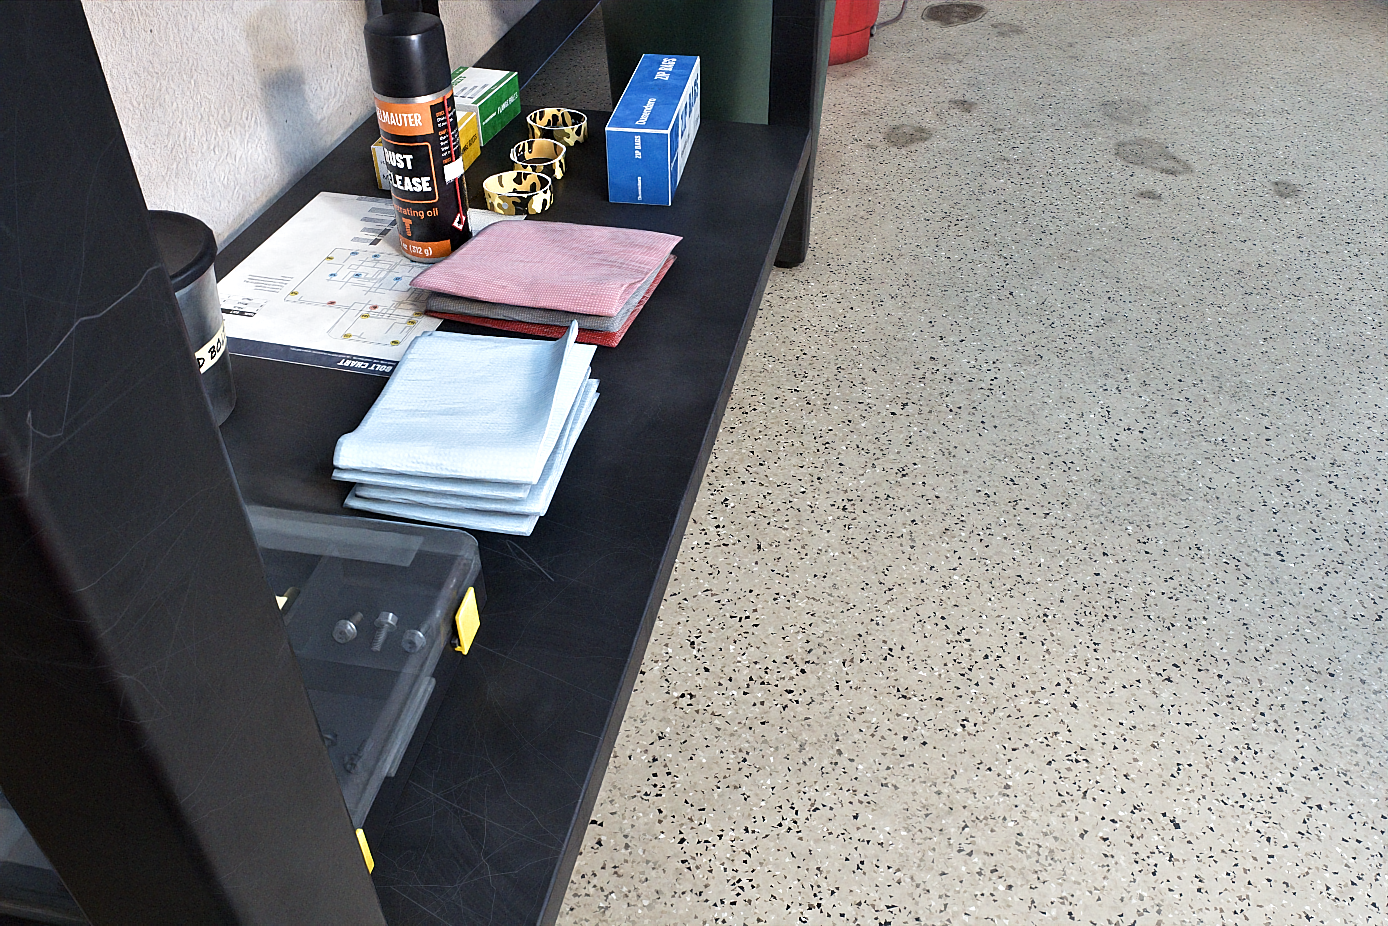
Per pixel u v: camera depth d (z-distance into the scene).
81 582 0.190
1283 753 0.816
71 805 0.237
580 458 0.795
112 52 0.906
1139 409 1.141
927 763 0.812
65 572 0.187
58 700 0.211
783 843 0.763
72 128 0.173
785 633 0.910
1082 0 2.162
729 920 0.720
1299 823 0.771
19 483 0.175
